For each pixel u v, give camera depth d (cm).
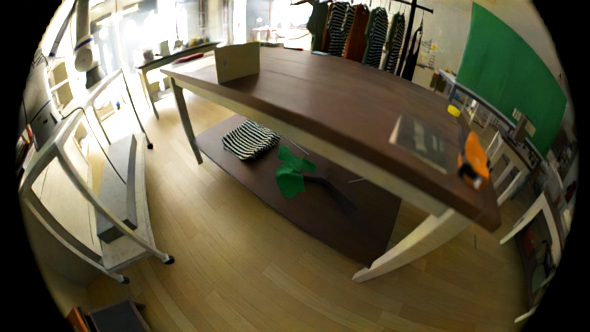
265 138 112.3
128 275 53.7
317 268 80.4
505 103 82.6
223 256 80.1
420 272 74.1
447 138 33.1
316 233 71.9
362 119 33.6
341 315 61.0
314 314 61.8
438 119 41.0
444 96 400.8
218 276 71.4
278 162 102.2
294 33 466.0
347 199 86.1
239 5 401.9
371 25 79.8
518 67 49.0
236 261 79.2
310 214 78.8
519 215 86.9
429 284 66.9
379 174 35.7
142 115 185.2
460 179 22.8
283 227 97.3
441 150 28.4
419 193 31.2
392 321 54.7
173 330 41.4
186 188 109.4
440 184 21.9
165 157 129.5
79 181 21.5
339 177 96.9
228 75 45.3
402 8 376.9
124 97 206.0
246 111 52.3
